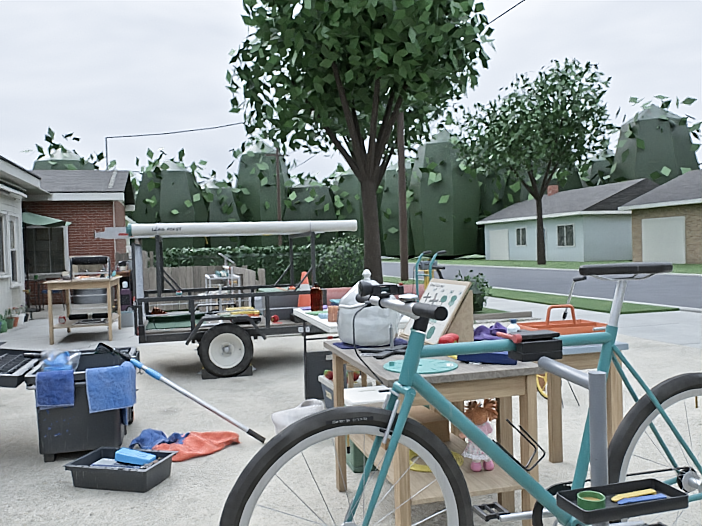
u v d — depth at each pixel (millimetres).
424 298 3215
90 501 3088
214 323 6251
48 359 4041
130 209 20232
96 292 15886
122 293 12964
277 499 3043
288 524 2762
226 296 6140
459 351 1624
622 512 1306
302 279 6345
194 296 6061
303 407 4008
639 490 1443
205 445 3786
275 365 6594
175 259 17673
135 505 3022
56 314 13208
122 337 9202
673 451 3561
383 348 2868
